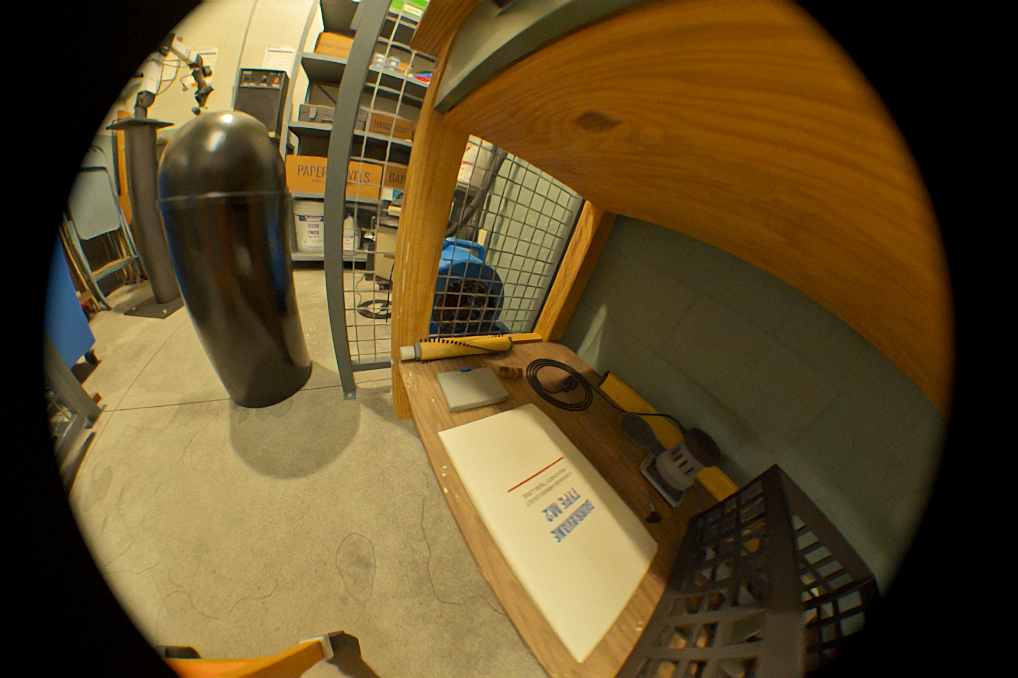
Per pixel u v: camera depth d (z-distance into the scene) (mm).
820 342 197
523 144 250
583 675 90
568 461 317
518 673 167
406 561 305
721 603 133
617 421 478
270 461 338
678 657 66
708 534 237
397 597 244
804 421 220
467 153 958
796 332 239
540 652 113
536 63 87
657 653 85
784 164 56
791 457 234
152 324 346
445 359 490
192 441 248
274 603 142
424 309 420
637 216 390
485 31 94
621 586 169
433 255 362
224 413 349
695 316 428
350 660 126
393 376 517
